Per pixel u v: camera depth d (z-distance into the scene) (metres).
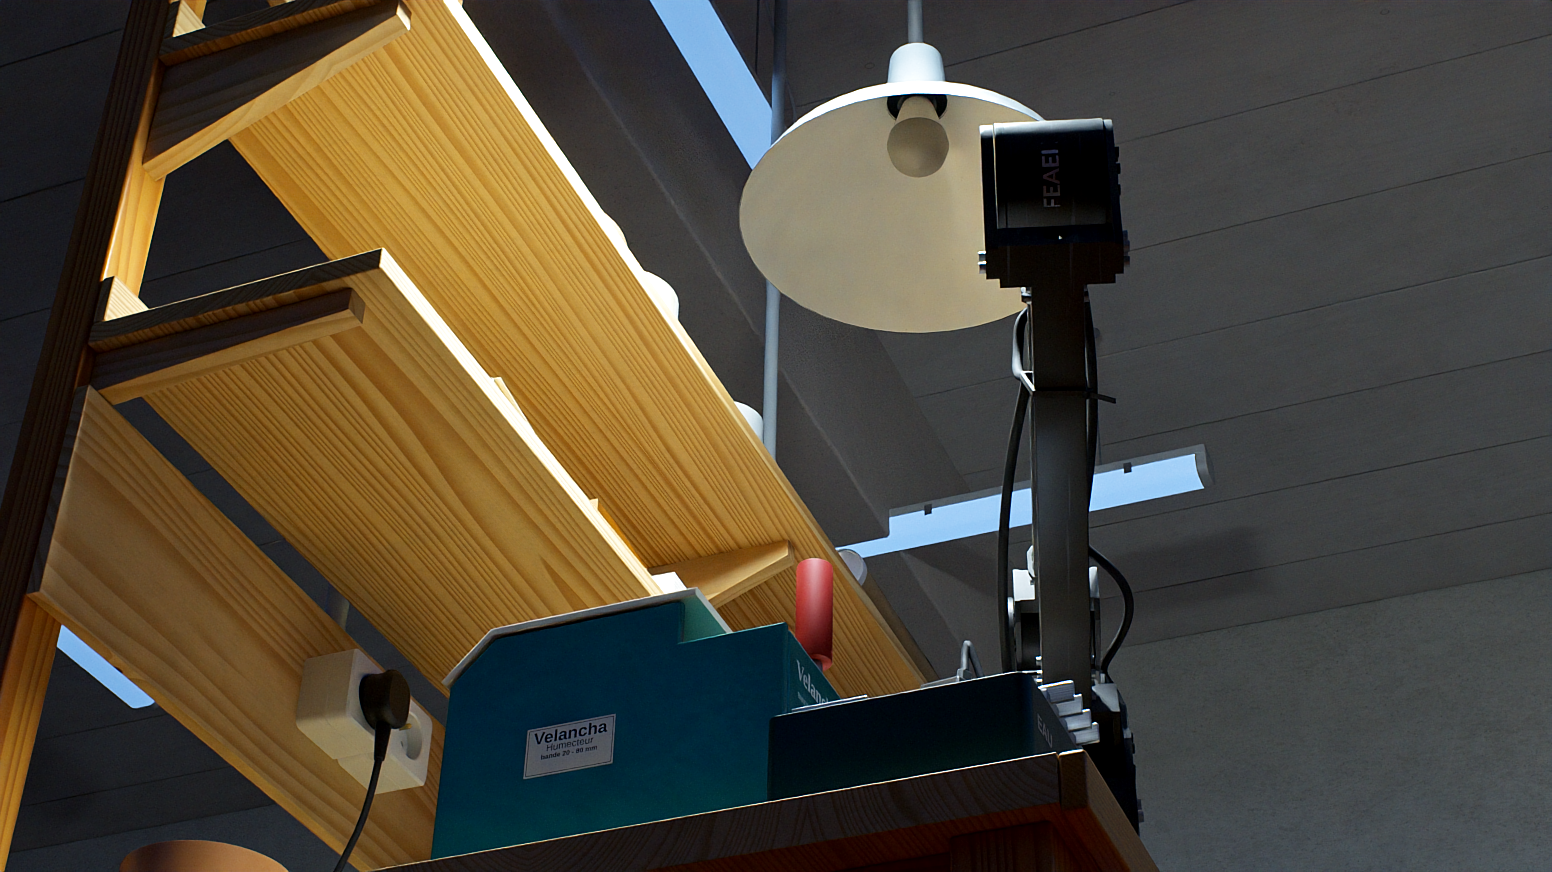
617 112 3.747
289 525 1.970
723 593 2.507
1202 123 4.365
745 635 1.456
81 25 4.194
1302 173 4.466
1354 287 4.735
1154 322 4.834
